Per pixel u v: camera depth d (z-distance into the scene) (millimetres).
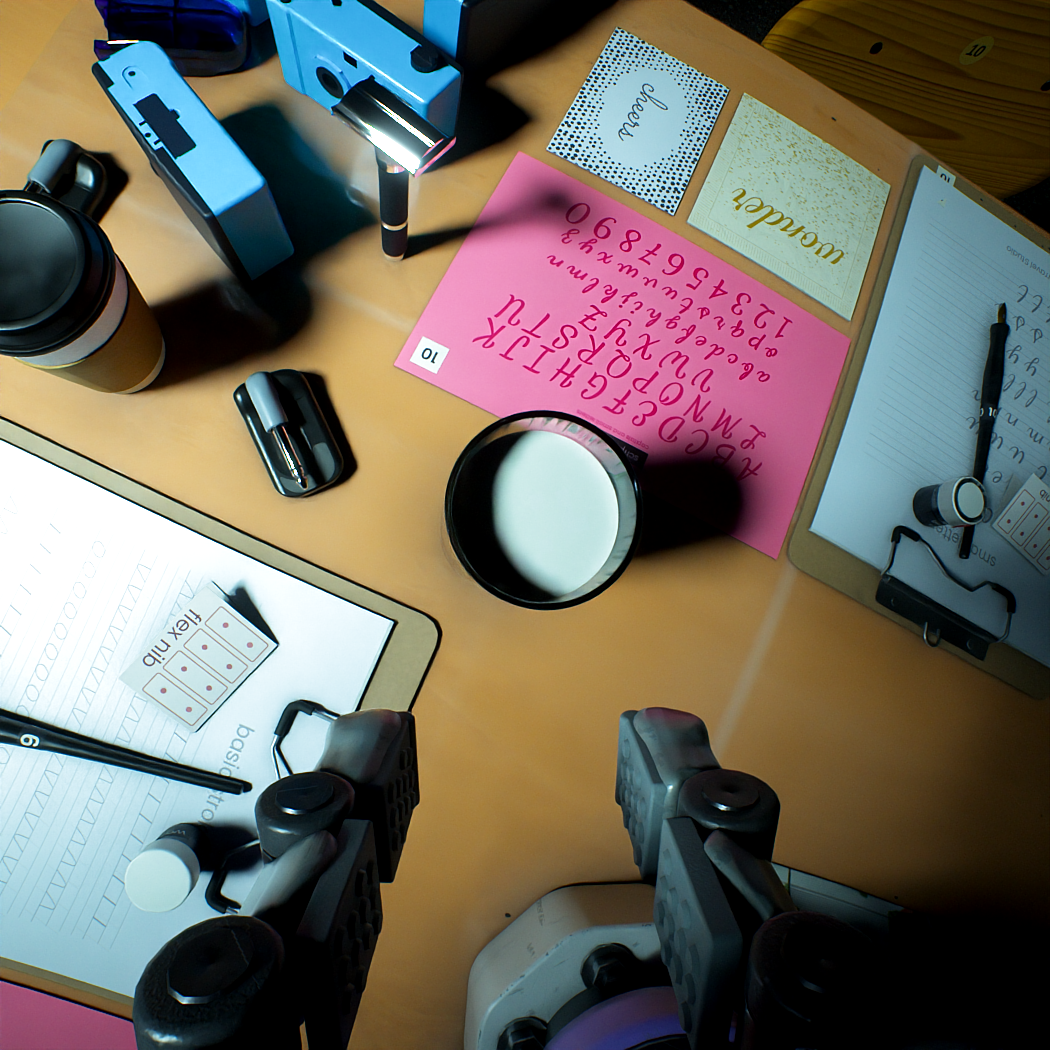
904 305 395
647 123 380
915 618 371
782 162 395
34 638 284
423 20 330
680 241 374
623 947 275
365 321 336
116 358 257
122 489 302
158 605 297
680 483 355
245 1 322
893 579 366
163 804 286
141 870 249
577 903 299
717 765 85
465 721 322
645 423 356
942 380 394
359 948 62
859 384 380
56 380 304
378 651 313
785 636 358
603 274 362
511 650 330
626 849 329
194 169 260
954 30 449
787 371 376
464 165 356
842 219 398
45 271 210
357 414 330
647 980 272
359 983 62
